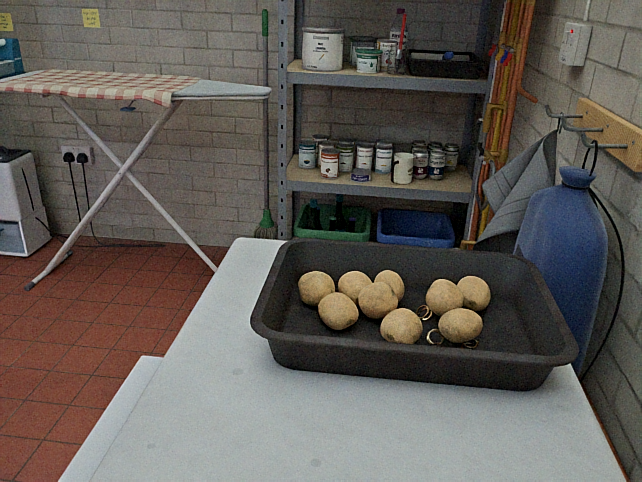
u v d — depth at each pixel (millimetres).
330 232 2334
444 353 571
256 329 599
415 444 535
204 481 487
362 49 2117
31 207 2642
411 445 534
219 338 683
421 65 2041
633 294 912
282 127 2138
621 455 908
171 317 2244
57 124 2671
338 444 532
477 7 2260
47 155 2746
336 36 2058
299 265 808
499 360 566
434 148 2327
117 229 2880
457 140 2498
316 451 523
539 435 551
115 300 2345
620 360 940
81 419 1710
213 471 497
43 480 1497
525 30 1489
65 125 2669
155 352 2031
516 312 753
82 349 2030
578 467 515
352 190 2218
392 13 2305
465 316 654
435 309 718
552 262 921
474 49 2329
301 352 610
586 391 1048
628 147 931
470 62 2010
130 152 2692
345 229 2492
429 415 572
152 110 2591
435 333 704
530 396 604
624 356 926
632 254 926
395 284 734
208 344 671
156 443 525
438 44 2336
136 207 2814
